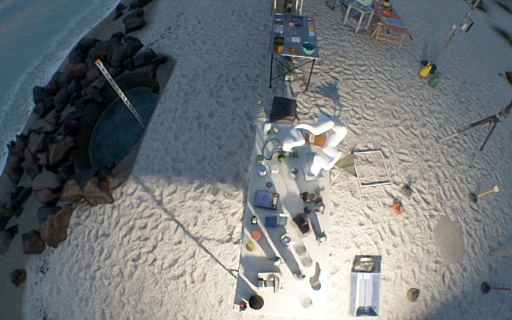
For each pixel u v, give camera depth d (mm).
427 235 2362
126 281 2253
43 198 2594
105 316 2070
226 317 2109
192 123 3106
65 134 3198
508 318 1770
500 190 2539
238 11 4412
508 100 3385
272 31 2887
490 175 2653
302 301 1535
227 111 3172
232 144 2945
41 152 3022
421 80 3479
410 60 3720
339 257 2333
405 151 2855
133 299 2170
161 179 2769
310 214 1811
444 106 3224
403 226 2431
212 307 2154
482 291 1974
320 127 1469
